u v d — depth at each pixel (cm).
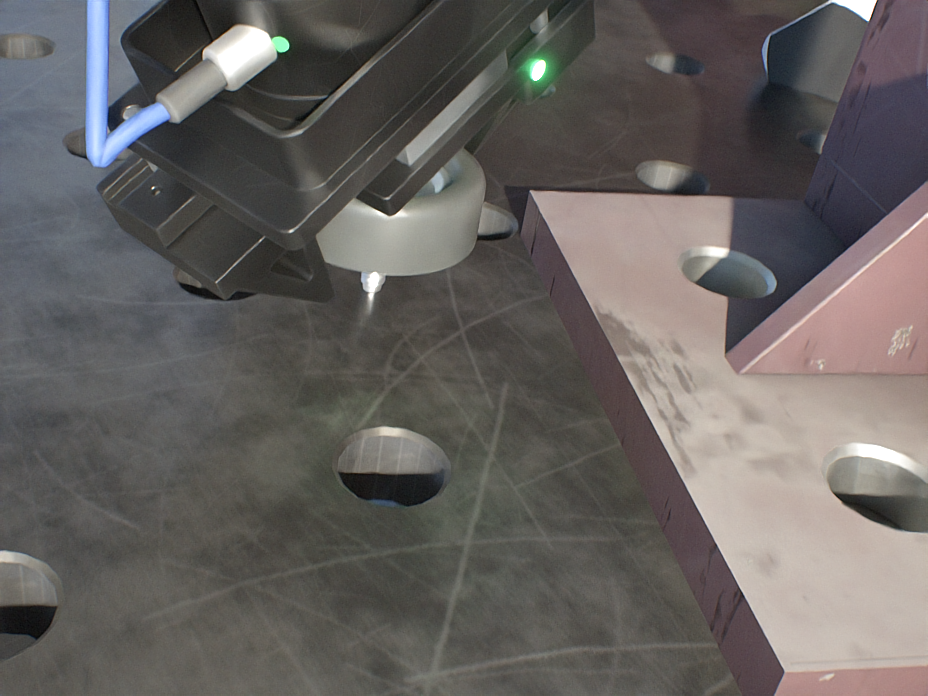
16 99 43.2
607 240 36.0
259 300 33.7
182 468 27.1
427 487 29.7
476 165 33.2
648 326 31.9
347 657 23.0
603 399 31.4
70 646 22.4
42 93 44.0
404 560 25.5
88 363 30.1
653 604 25.4
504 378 32.0
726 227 37.9
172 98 24.0
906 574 24.7
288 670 22.6
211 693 21.9
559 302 35.2
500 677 23.1
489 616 24.5
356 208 30.4
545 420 30.6
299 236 25.3
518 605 24.8
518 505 27.6
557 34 29.7
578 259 34.7
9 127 41.2
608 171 44.8
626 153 46.5
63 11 51.7
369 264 31.2
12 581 24.5
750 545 24.8
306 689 22.3
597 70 54.5
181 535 25.3
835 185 38.6
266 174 26.1
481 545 26.2
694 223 37.8
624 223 37.2
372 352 32.2
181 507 26.0
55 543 24.6
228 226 28.8
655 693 23.3
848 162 37.8
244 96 27.4
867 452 28.5
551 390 31.8
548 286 36.2
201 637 23.0
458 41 27.0
